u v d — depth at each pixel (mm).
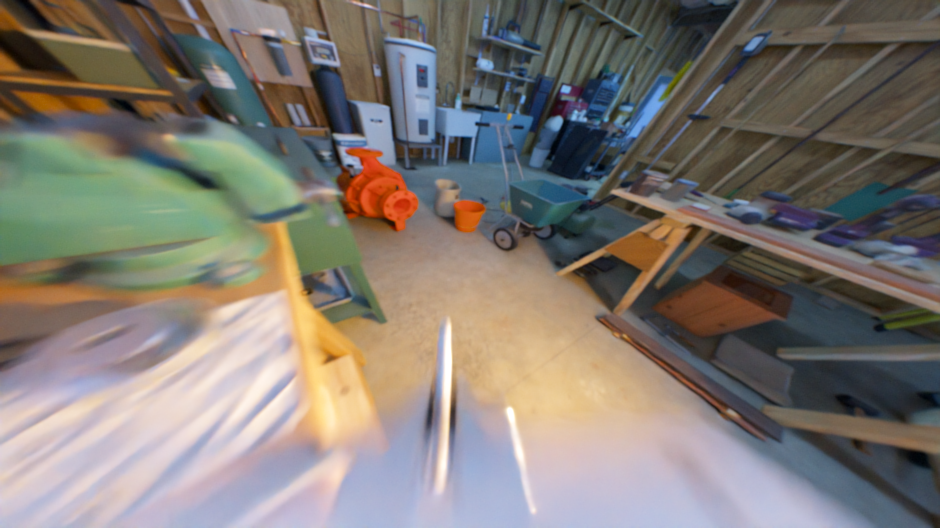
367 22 2196
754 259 1813
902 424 700
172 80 811
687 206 911
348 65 2420
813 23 1405
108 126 155
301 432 141
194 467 123
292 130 807
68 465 118
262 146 610
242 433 137
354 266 647
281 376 165
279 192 223
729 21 1588
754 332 1330
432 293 1252
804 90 1520
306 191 252
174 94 836
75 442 125
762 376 1074
